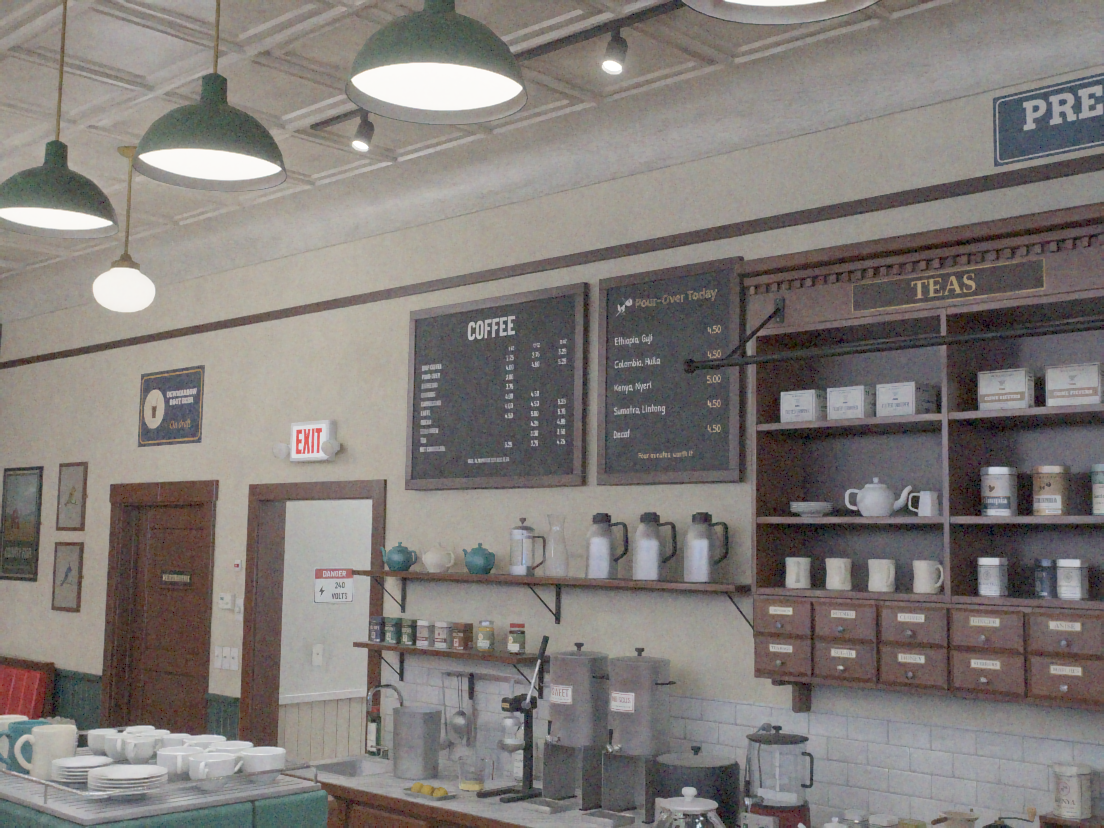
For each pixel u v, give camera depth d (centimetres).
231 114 288.2
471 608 569.8
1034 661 368.1
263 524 686.5
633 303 515.7
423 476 592.7
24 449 879.9
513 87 245.9
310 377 665.4
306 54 468.7
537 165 560.3
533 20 435.6
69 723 782.5
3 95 517.8
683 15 429.0
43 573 845.7
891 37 436.5
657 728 461.5
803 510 432.5
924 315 401.3
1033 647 368.6
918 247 400.1
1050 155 408.7
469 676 560.6
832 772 442.5
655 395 504.0
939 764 416.6
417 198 614.0
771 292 441.2
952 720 414.9
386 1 421.3
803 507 431.5
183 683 743.3
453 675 573.4
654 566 481.3
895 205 442.4
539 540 545.4
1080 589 370.5
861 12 424.6
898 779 425.8
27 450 876.7
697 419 489.2
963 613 383.7
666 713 465.7
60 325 859.6
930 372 429.3
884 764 429.6
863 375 446.2
